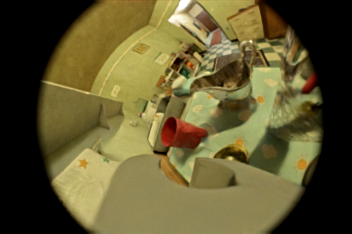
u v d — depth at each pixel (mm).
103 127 287
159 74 1833
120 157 201
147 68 1588
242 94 100
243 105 134
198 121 250
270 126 53
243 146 110
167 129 235
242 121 130
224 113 179
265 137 67
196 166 76
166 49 1673
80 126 82
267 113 71
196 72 2071
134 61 1293
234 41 830
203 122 231
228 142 147
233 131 145
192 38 1507
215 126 192
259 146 75
